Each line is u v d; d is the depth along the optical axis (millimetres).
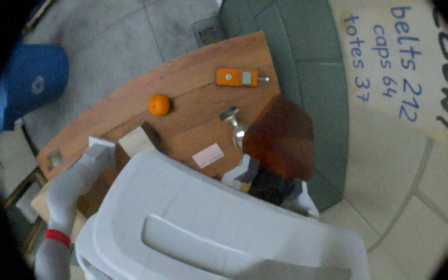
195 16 1047
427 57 91
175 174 89
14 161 595
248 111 573
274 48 569
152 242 59
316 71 401
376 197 307
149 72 449
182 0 958
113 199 62
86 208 394
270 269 69
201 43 1156
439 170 115
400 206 221
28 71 386
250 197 99
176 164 95
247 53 489
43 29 550
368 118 282
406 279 140
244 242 75
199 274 55
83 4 668
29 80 423
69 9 617
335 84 349
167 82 477
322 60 356
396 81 172
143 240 58
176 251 61
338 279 70
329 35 283
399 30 117
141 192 72
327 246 87
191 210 77
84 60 933
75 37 798
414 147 172
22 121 814
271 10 439
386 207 270
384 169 267
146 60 1112
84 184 320
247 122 589
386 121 232
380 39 164
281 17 417
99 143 479
